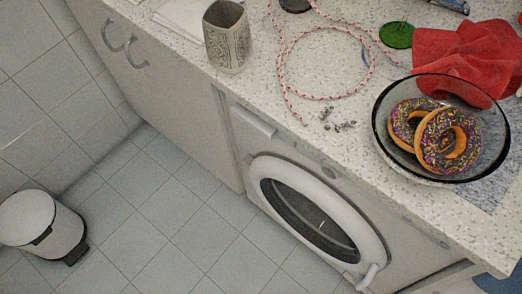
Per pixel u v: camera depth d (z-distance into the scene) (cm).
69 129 145.7
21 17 109.1
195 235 151.3
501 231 57.3
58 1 114.5
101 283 145.0
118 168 167.6
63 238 140.4
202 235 151.1
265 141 95.1
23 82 120.5
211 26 65.6
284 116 69.1
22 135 131.3
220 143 113.1
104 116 155.9
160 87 113.4
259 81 73.2
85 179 166.0
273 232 149.9
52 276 147.4
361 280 95.6
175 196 159.7
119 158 169.9
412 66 72.5
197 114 107.8
